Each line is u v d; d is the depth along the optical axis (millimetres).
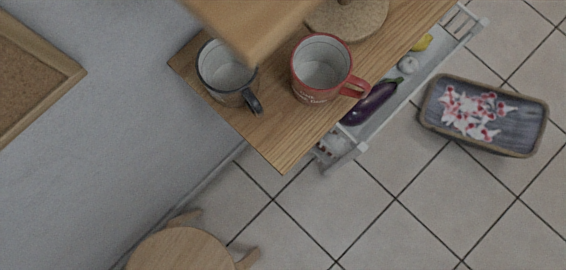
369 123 1055
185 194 1547
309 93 554
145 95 674
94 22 448
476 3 1804
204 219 1639
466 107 1680
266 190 1660
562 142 1699
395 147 1693
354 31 635
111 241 1227
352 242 1626
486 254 1621
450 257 1618
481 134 1648
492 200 1657
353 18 639
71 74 457
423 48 1051
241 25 195
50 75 440
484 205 1653
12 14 360
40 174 606
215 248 1184
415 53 1089
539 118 1573
